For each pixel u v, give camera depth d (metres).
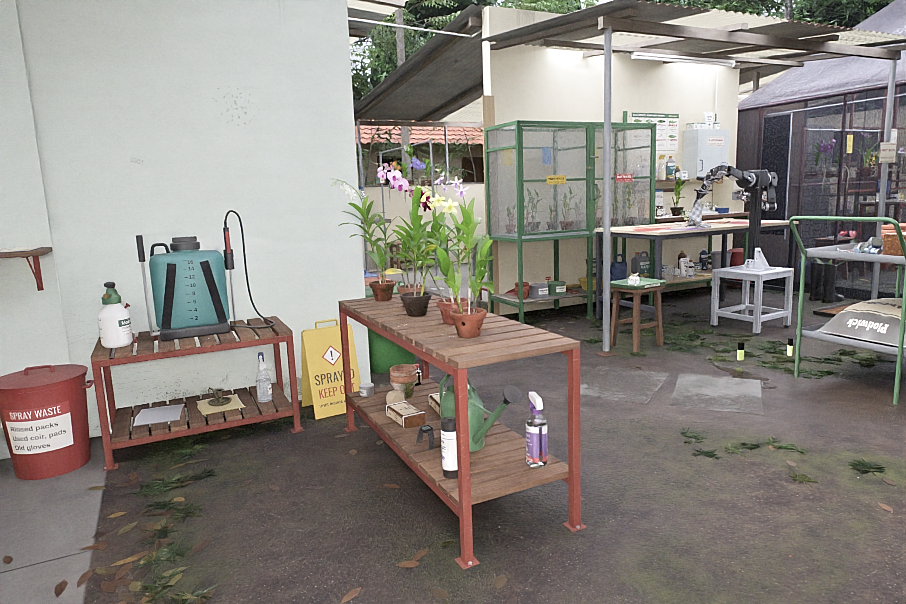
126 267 3.025
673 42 4.818
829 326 3.532
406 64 6.781
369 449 2.786
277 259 3.345
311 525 2.155
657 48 5.611
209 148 3.117
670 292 6.570
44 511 2.328
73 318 2.954
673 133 6.288
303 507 2.283
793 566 1.823
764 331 4.709
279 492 2.407
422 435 2.340
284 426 3.111
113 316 2.712
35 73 2.756
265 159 3.246
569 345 1.954
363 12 4.829
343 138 3.415
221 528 2.158
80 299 2.956
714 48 5.587
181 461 2.734
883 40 5.078
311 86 3.299
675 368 3.844
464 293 7.037
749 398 3.250
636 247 6.350
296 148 3.309
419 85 7.727
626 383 3.576
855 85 5.610
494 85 5.365
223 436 3.008
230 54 3.101
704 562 1.860
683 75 6.313
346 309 2.821
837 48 4.834
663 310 5.647
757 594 1.706
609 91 3.908
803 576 1.776
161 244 2.889
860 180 5.654
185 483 2.514
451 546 1.995
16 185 2.717
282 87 3.234
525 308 5.836
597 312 5.324
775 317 4.677
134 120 2.953
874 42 5.200
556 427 2.961
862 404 3.111
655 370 3.818
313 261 3.435
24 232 2.754
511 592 1.754
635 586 1.760
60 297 2.863
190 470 2.638
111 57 2.876
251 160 3.215
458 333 2.095
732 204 6.442
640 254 6.174
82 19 2.806
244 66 3.138
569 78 5.701
